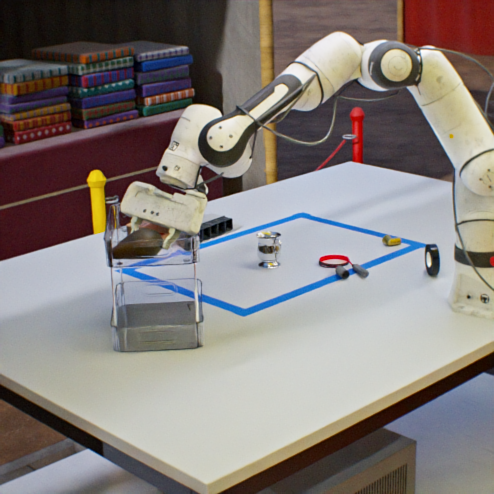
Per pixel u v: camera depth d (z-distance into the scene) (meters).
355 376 2.290
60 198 4.860
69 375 2.340
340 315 2.608
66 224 4.911
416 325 2.534
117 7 6.036
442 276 2.832
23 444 3.873
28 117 4.819
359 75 2.455
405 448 2.791
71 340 2.519
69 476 3.185
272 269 2.927
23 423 4.027
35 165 4.735
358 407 2.156
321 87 2.403
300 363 2.361
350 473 2.677
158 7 5.821
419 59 2.447
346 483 2.651
